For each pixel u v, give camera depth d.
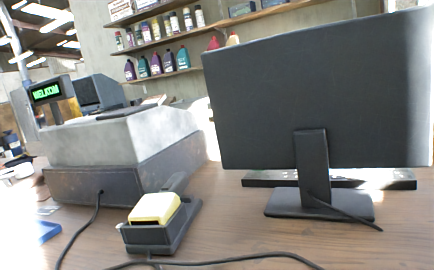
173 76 2.740
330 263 0.346
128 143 0.568
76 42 18.350
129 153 0.577
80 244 0.510
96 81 2.713
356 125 0.404
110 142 0.591
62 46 18.771
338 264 0.341
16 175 1.085
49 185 0.726
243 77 0.453
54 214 0.670
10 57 16.378
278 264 0.365
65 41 17.721
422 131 0.366
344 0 1.909
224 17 2.330
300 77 0.416
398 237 0.360
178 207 0.467
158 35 2.483
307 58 0.403
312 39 0.391
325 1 1.913
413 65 0.346
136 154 0.571
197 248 0.433
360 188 0.504
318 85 0.408
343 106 0.403
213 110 0.498
